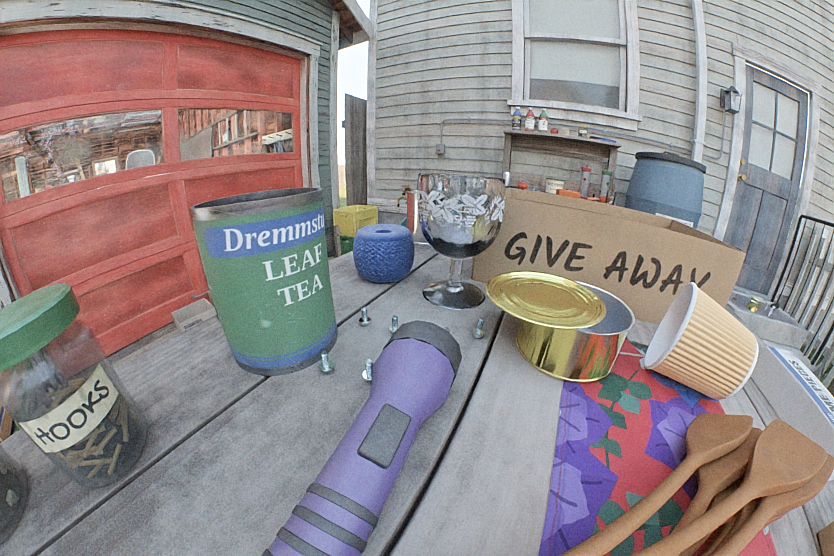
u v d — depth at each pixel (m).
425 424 0.157
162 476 0.092
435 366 0.147
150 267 1.308
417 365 0.143
